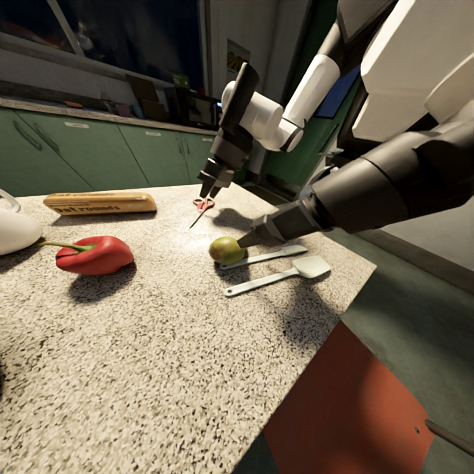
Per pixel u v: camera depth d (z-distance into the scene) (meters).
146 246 0.272
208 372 0.150
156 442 0.114
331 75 0.324
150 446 0.112
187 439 0.117
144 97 1.194
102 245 0.186
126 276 0.219
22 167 0.942
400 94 0.270
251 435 0.123
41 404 0.119
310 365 0.357
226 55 1.316
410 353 0.756
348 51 0.294
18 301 0.172
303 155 1.756
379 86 0.274
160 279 0.223
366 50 0.288
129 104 1.251
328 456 0.257
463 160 0.055
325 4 1.071
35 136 0.869
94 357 0.145
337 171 0.112
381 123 0.312
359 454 0.264
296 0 1.139
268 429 0.267
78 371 0.136
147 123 1.074
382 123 0.312
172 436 0.117
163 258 0.256
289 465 0.242
